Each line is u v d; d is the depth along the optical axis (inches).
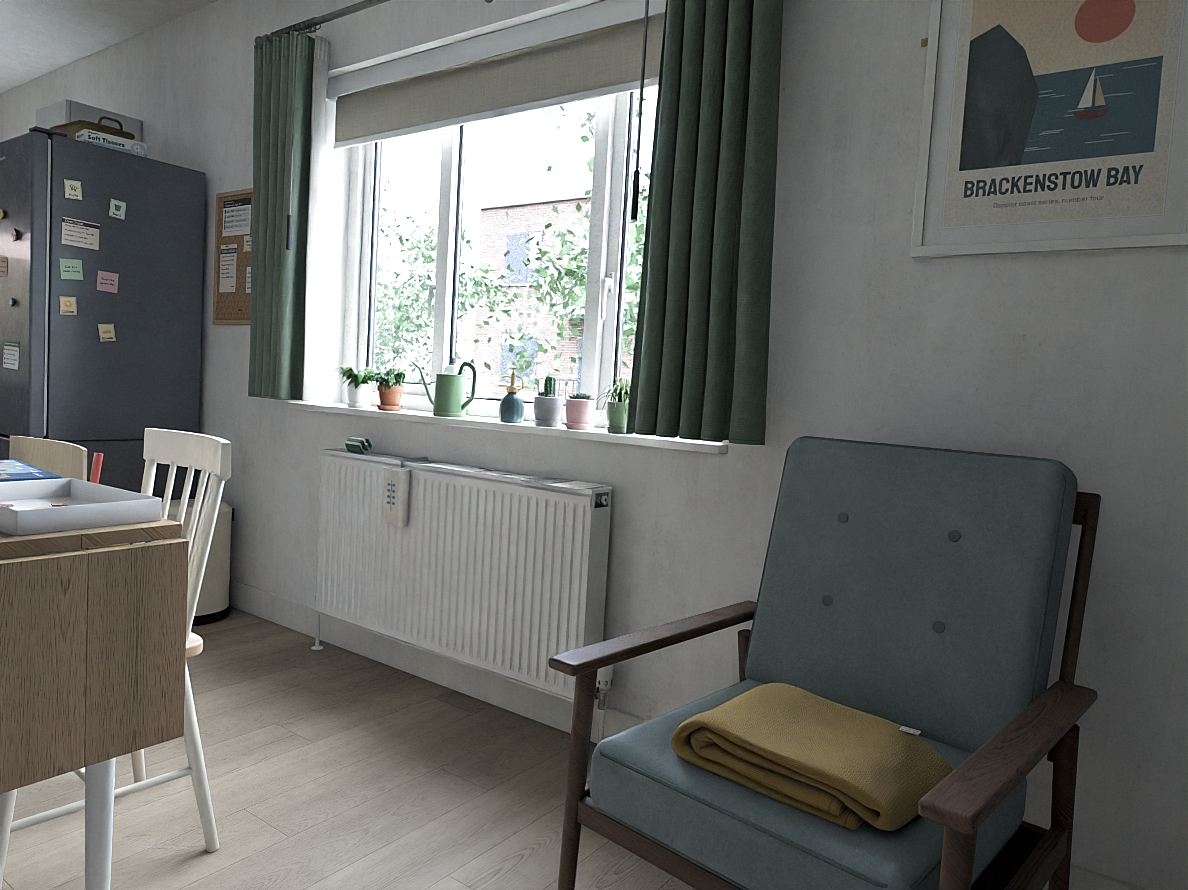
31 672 48.28
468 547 97.74
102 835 57.46
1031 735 46.45
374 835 71.50
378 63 115.74
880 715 59.70
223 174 136.97
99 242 125.17
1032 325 66.54
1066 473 56.26
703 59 76.45
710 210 76.78
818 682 63.27
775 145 74.61
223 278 136.67
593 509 87.13
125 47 156.39
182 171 134.42
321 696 101.24
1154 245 60.95
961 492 59.68
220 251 137.19
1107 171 62.93
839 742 49.99
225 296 136.52
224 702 97.76
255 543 133.20
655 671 88.39
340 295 128.50
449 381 104.48
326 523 113.86
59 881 62.77
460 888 64.78
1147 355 62.02
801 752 48.15
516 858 69.29
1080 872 64.68
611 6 92.16
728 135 74.79
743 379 75.19
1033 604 55.07
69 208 121.47
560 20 96.46
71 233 121.90
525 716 98.70
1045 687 55.76
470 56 105.15
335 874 65.64
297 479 126.13
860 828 44.78
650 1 89.14
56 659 49.32
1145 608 62.36
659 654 88.05
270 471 130.36
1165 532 61.54
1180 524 60.99
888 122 72.99
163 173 132.00
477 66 106.43
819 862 42.84
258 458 132.25
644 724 57.12
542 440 97.14
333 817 74.00
